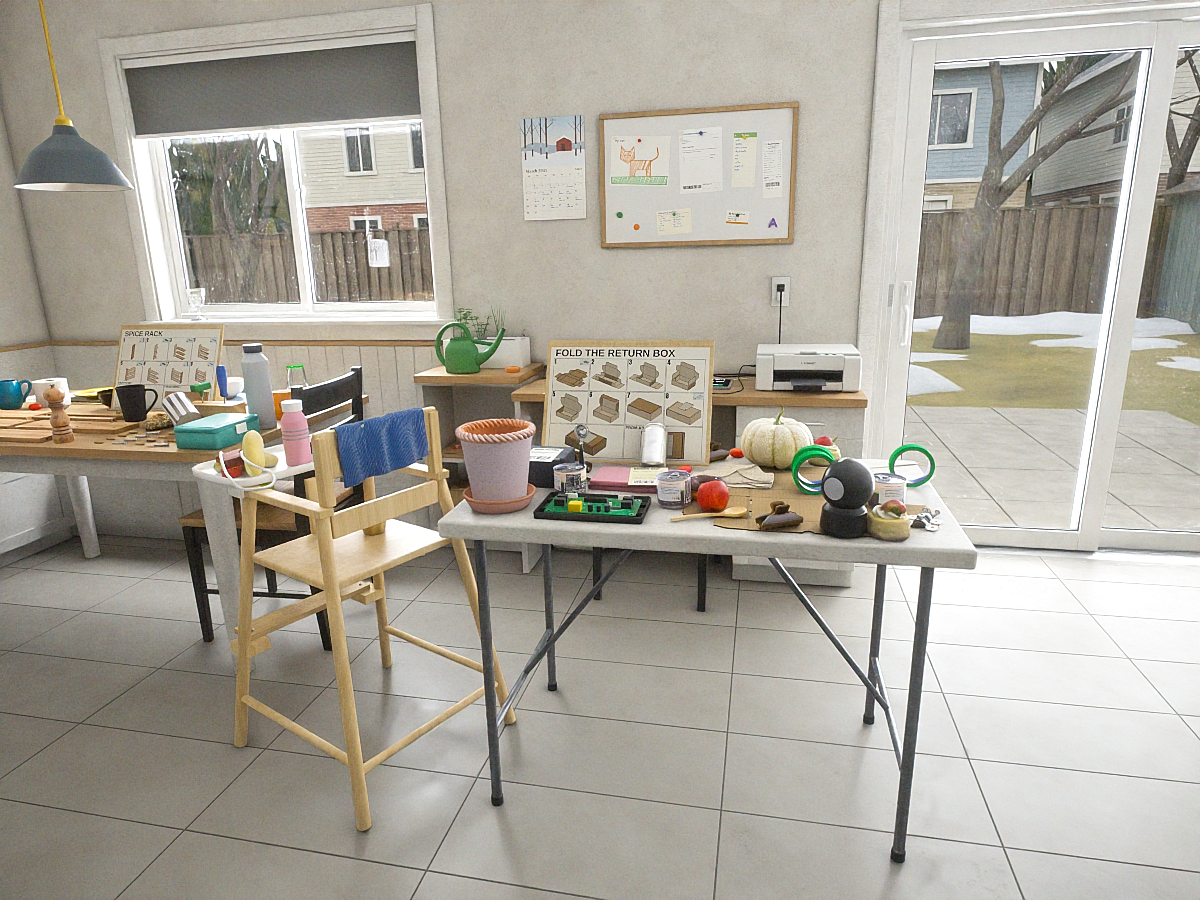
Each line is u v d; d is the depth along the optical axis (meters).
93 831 1.758
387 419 1.778
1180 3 2.549
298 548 1.940
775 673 2.343
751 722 2.105
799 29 2.817
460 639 2.601
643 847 1.673
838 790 1.832
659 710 2.170
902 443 3.217
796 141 2.906
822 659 2.416
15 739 2.109
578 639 2.581
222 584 2.326
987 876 1.570
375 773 1.935
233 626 2.364
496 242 3.282
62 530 3.613
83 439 2.361
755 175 2.977
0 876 1.633
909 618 2.665
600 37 2.974
